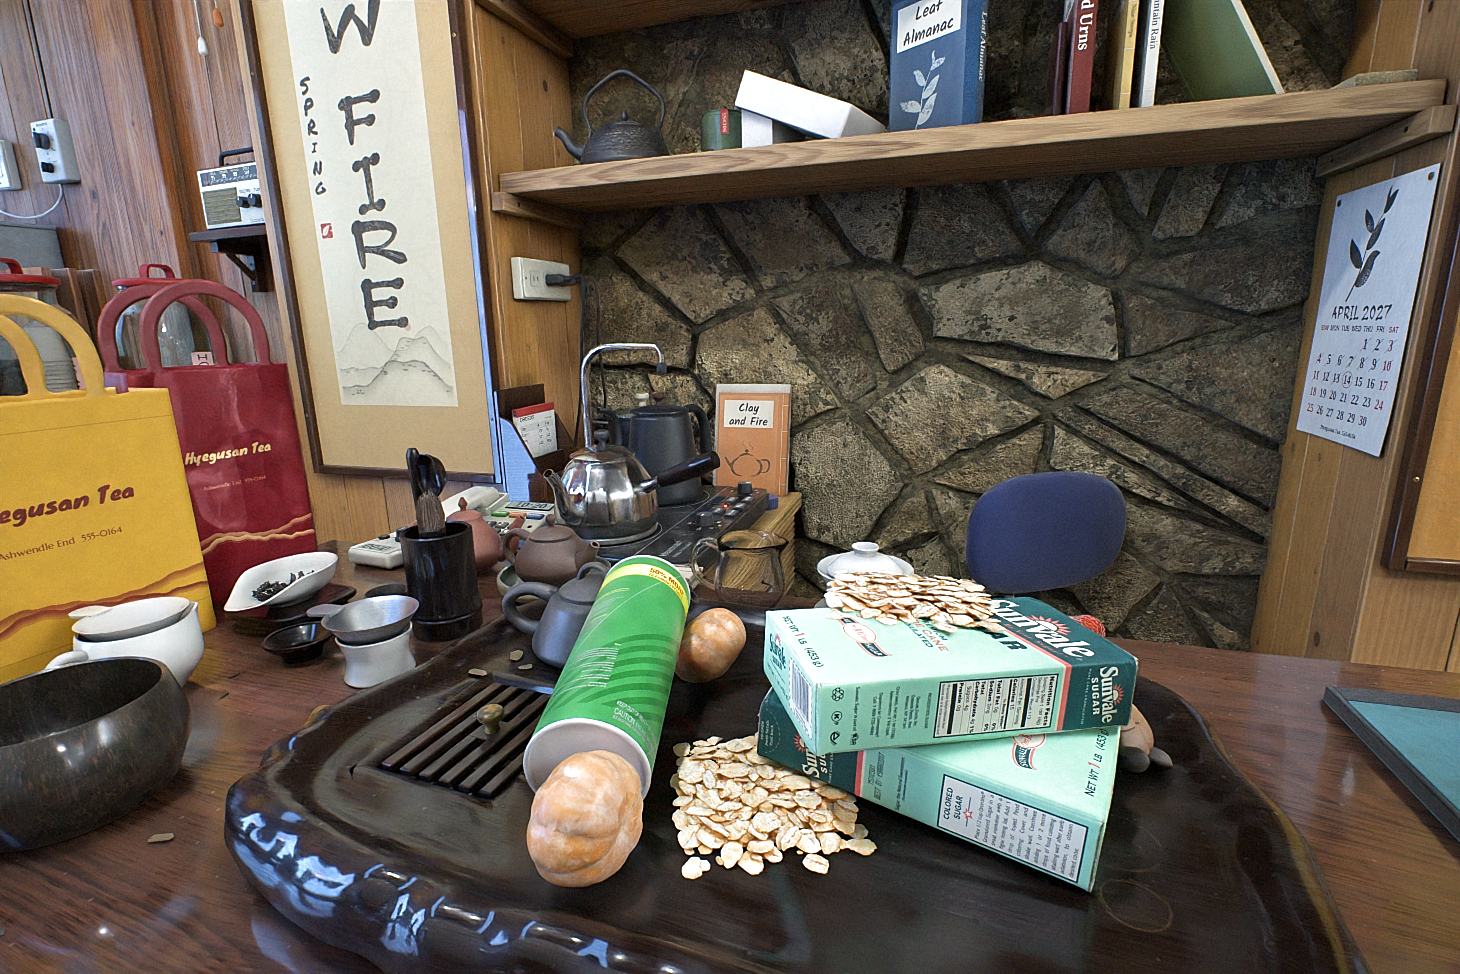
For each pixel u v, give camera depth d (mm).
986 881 321
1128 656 354
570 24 1273
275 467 831
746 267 1372
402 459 1346
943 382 1281
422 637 679
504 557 865
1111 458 1247
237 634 707
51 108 1806
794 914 304
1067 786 317
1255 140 928
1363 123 851
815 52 1226
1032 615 402
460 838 355
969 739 341
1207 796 367
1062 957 280
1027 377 1245
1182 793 374
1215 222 1116
